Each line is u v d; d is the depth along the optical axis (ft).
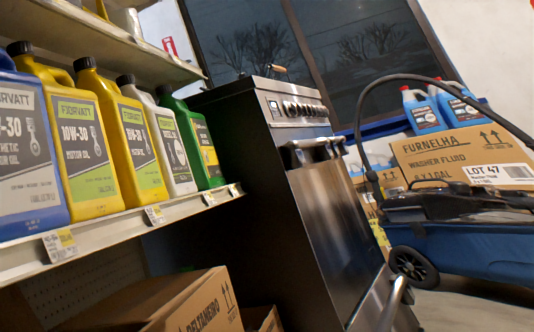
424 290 7.437
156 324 2.188
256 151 4.933
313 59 12.114
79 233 2.093
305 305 4.449
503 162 8.694
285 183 4.719
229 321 3.614
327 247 4.841
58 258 1.829
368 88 8.620
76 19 2.840
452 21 10.491
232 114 5.137
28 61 2.739
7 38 3.203
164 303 3.112
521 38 9.975
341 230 5.455
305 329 4.424
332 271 4.670
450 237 7.166
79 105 2.792
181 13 13.944
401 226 7.636
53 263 1.799
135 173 2.985
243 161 4.998
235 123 5.104
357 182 9.623
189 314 3.077
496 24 10.163
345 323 4.530
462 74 10.233
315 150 5.919
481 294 7.243
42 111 2.330
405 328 5.677
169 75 5.014
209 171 4.413
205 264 5.079
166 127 3.968
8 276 1.604
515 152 8.660
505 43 10.048
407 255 7.614
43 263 1.783
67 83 3.092
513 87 9.876
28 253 1.760
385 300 5.617
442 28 10.550
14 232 1.863
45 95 2.550
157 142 3.729
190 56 13.275
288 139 5.247
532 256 6.793
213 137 5.227
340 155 6.329
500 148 8.735
